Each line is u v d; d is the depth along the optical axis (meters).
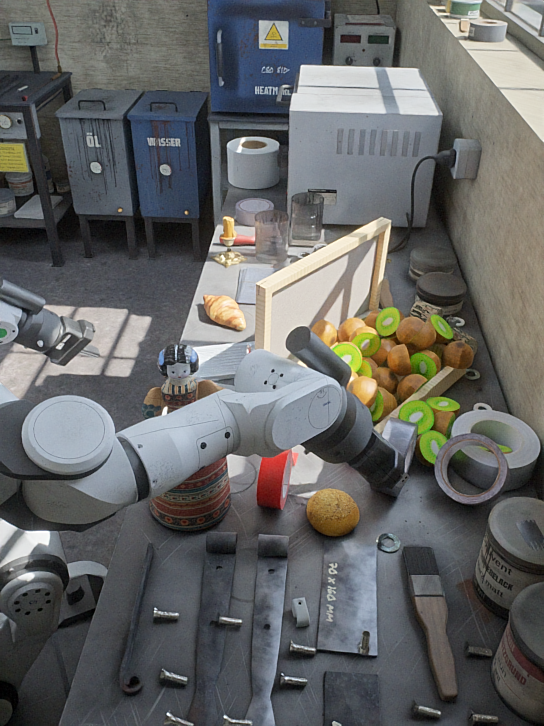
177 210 3.333
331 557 0.885
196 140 3.159
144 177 3.242
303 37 2.730
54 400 0.589
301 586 0.853
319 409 0.709
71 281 3.318
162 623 0.809
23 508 0.615
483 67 1.492
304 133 1.583
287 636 0.797
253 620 0.813
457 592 0.849
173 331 2.962
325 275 1.123
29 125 3.025
